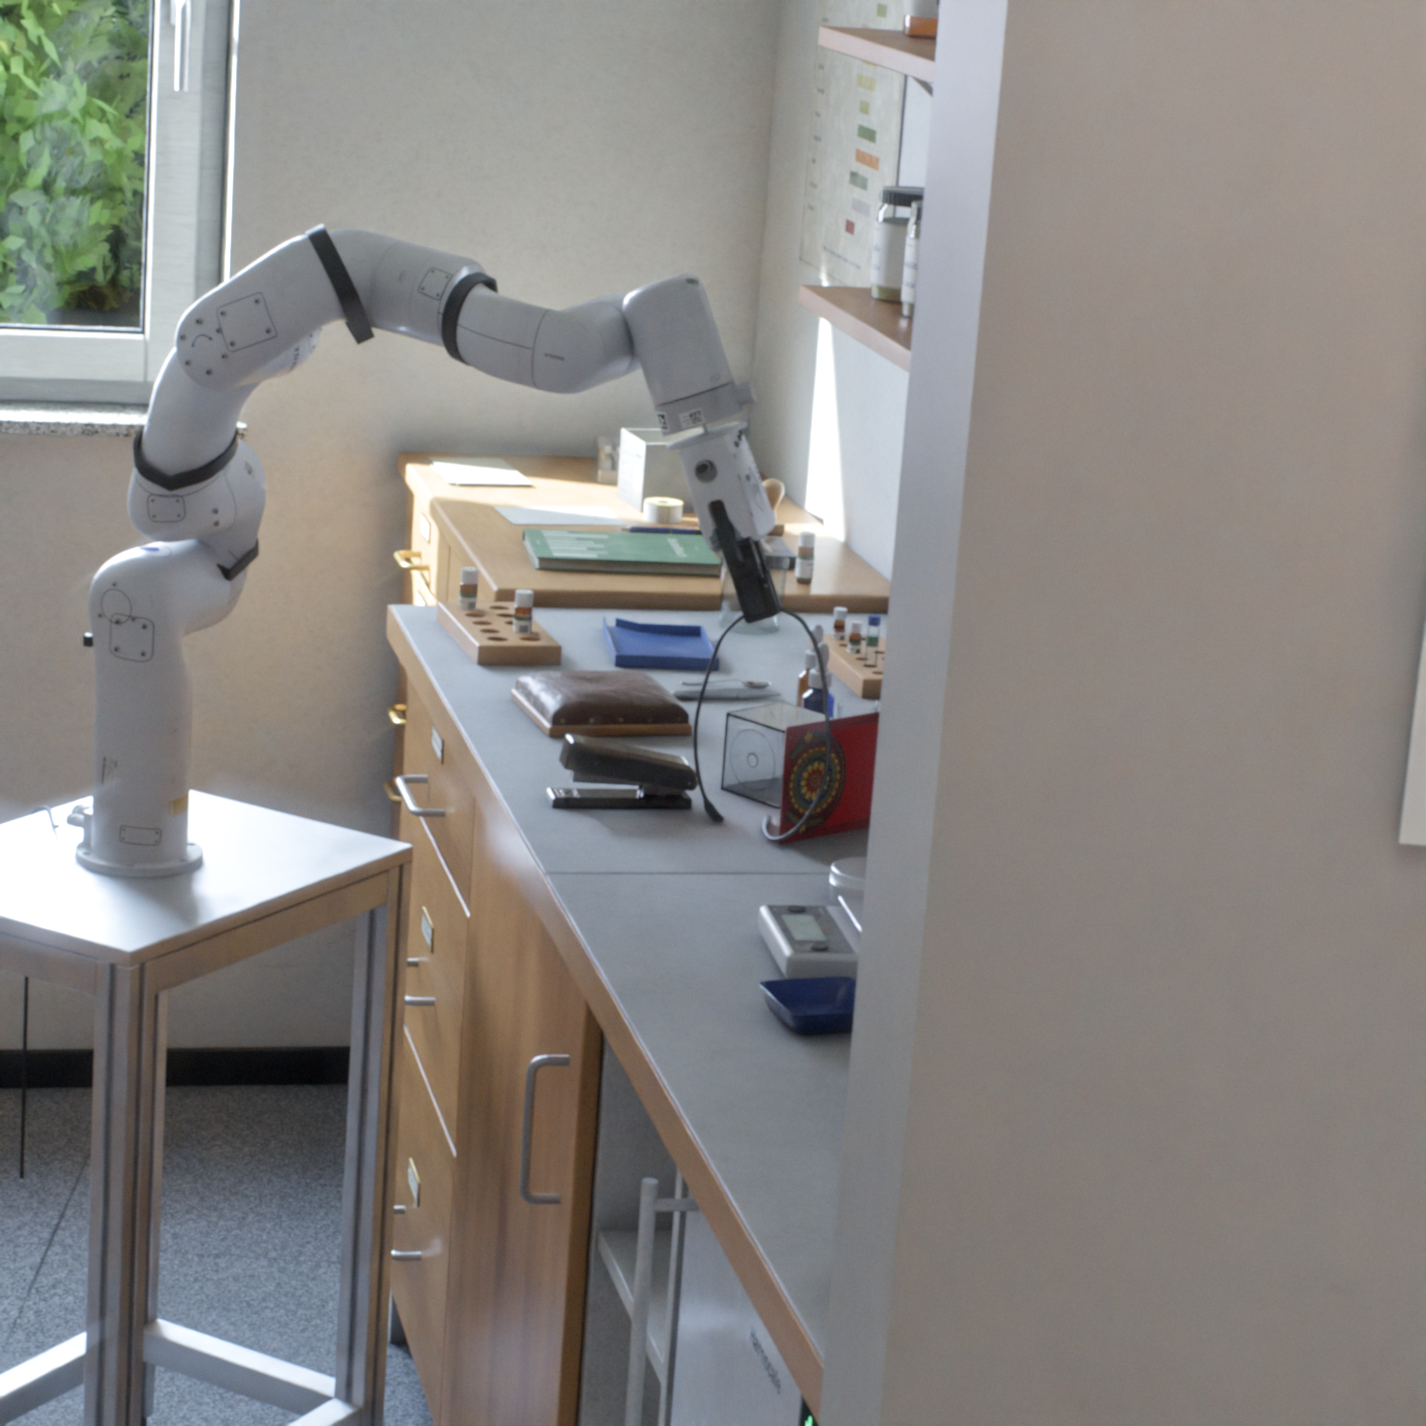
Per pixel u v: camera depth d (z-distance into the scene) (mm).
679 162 4799
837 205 4459
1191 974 1892
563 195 4776
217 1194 4607
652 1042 2656
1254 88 1776
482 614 3885
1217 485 1826
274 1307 4282
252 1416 3996
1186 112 1778
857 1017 2010
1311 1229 1929
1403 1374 1951
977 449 1820
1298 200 1790
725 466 3109
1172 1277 1936
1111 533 1832
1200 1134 1915
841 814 3229
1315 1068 1906
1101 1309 1940
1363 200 1790
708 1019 2715
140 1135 3296
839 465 4451
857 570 4256
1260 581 1839
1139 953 1889
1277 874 1879
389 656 4888
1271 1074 1907
